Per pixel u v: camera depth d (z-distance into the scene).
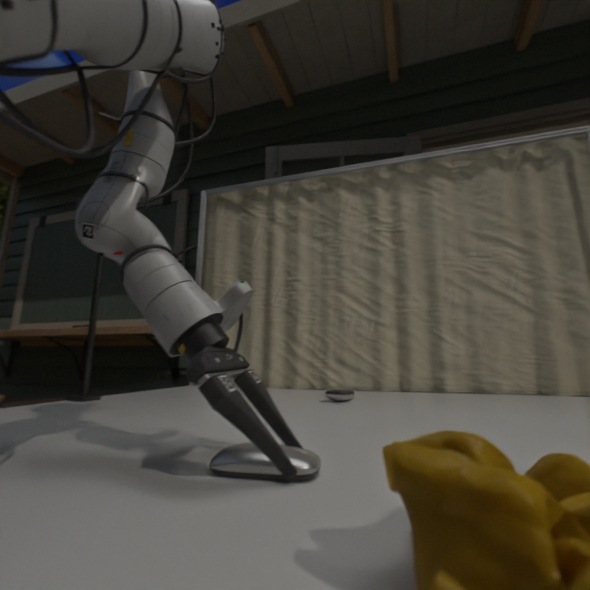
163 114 0.448
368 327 1.281
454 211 1.266
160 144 0.438
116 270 2.234
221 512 0.257
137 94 0.438
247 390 0.398
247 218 1.539
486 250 1.199
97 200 0.391
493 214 1.213
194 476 0.334
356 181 1.418
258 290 1.448
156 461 0.382
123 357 2.121
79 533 0.225
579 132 1.146
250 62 1.898
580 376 1.043
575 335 1.067
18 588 0.170
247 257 1.497
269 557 0.199
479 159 1.268
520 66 1.668
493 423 0.604
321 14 1.634
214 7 0.475
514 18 1.633
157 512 0.256
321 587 0.173
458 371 1.156
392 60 1.761
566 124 1.597
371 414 0.707
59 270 2.420
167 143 0.449
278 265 1.437
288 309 1.388
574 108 1.537
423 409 0.773
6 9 0.150
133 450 0.426
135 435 0.508
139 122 0.427
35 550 0.204
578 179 1.163
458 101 1.737
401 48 1.797
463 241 1.234
